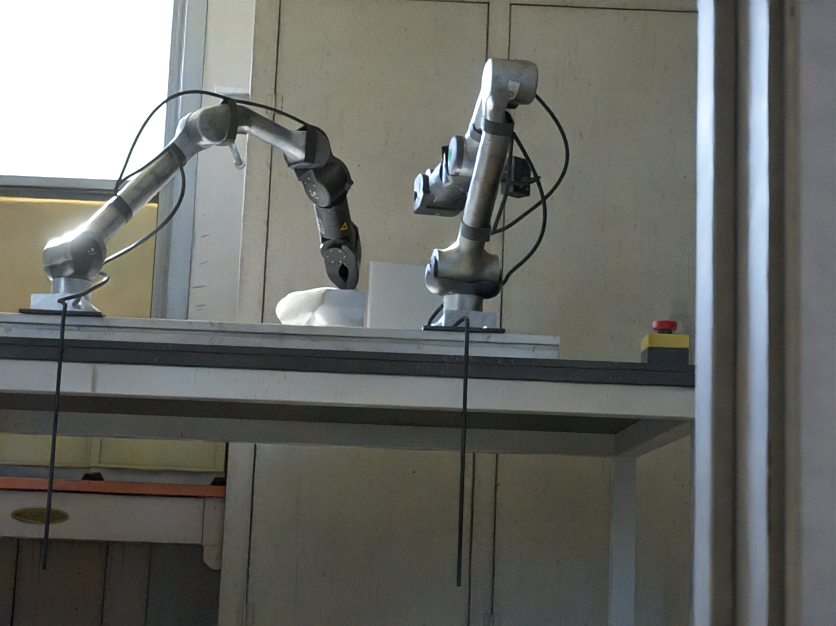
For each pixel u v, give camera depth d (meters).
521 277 3.429
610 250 3.443
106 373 2.317
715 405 0.616
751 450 0.587
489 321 2.352
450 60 3.510
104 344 2.313
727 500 0.609
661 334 2.369
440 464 3.356
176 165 2.522
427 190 2.599
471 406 2.319
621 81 3.509
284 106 3.485
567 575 3.321
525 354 2.336
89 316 2.333
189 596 3.907
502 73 2.177
